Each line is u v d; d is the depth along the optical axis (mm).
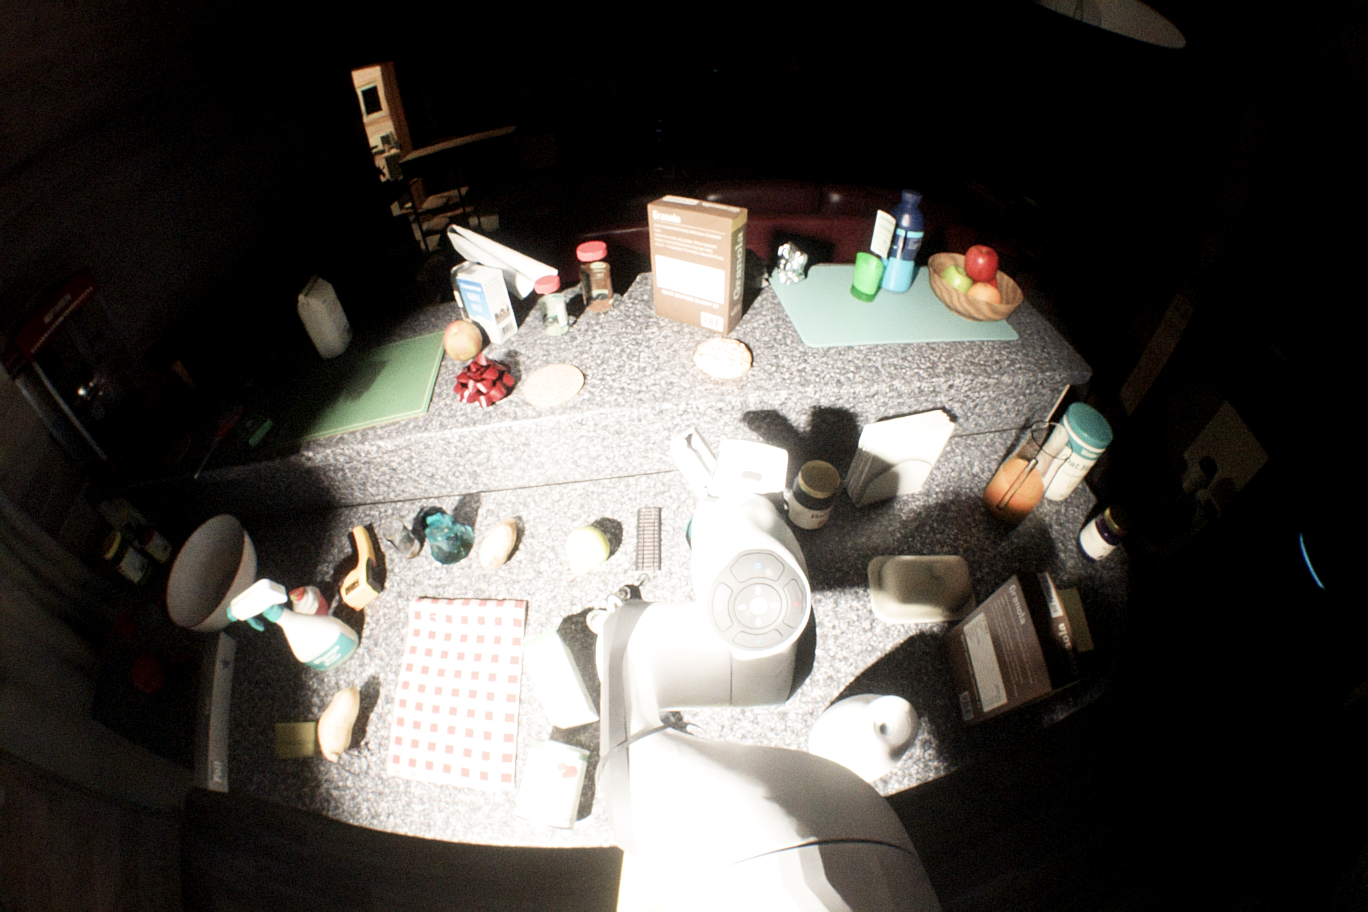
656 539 769
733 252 698
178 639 577
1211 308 1023
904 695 582
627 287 942
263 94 1575
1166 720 1053
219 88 1191
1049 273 3569
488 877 984
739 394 713
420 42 3561
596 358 782
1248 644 1107
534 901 947
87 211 630
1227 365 1096
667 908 127
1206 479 1129
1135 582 642
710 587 300
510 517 809
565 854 1062
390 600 694
